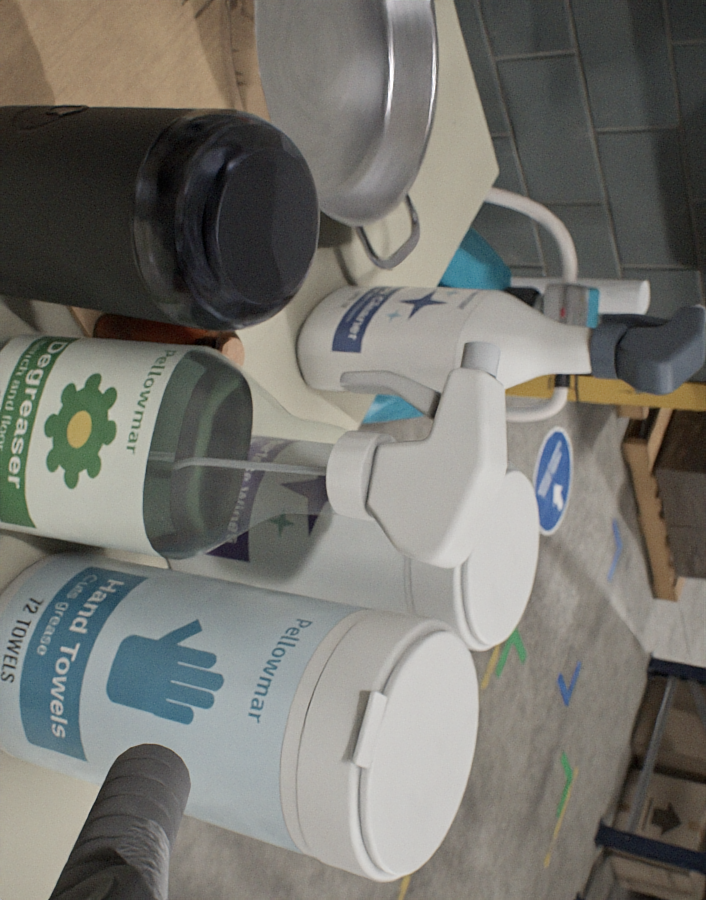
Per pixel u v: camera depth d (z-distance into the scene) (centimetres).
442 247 98.1
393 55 84.5
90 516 49.6
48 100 56.8
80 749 53.6
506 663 415.7
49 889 63.4
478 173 102.9
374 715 45.1
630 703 573.6
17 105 53.6
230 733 48.4
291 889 296.3
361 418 88.8
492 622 61.4
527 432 410.3
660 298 289.3
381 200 81.0
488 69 258.4
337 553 61.9
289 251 47.6
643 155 258.7
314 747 46.2
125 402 49.1
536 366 73.1
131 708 51.2
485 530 59.3
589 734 516.7
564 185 274.6
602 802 547.2
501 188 283.3
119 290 47.4
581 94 253.3
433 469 43.1
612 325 71.7
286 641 49.5
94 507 49.2
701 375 304.0
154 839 15.7
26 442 51.4
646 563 572.8
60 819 63.6
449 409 43.3
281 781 47.1
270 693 48.0
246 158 44.5
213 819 51.3
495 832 423.8
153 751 18.1
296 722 47.0
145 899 13.4
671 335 69.9
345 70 79.8
